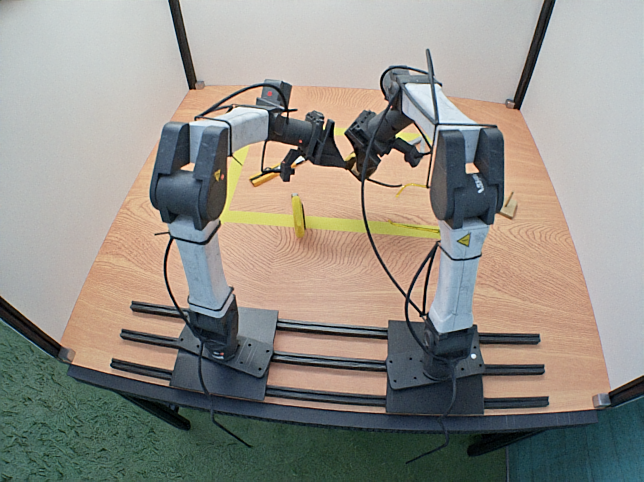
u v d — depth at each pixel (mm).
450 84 1316
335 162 831
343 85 1380
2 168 580
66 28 682
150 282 886
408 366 720
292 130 759
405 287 870
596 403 657
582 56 850
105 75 872
